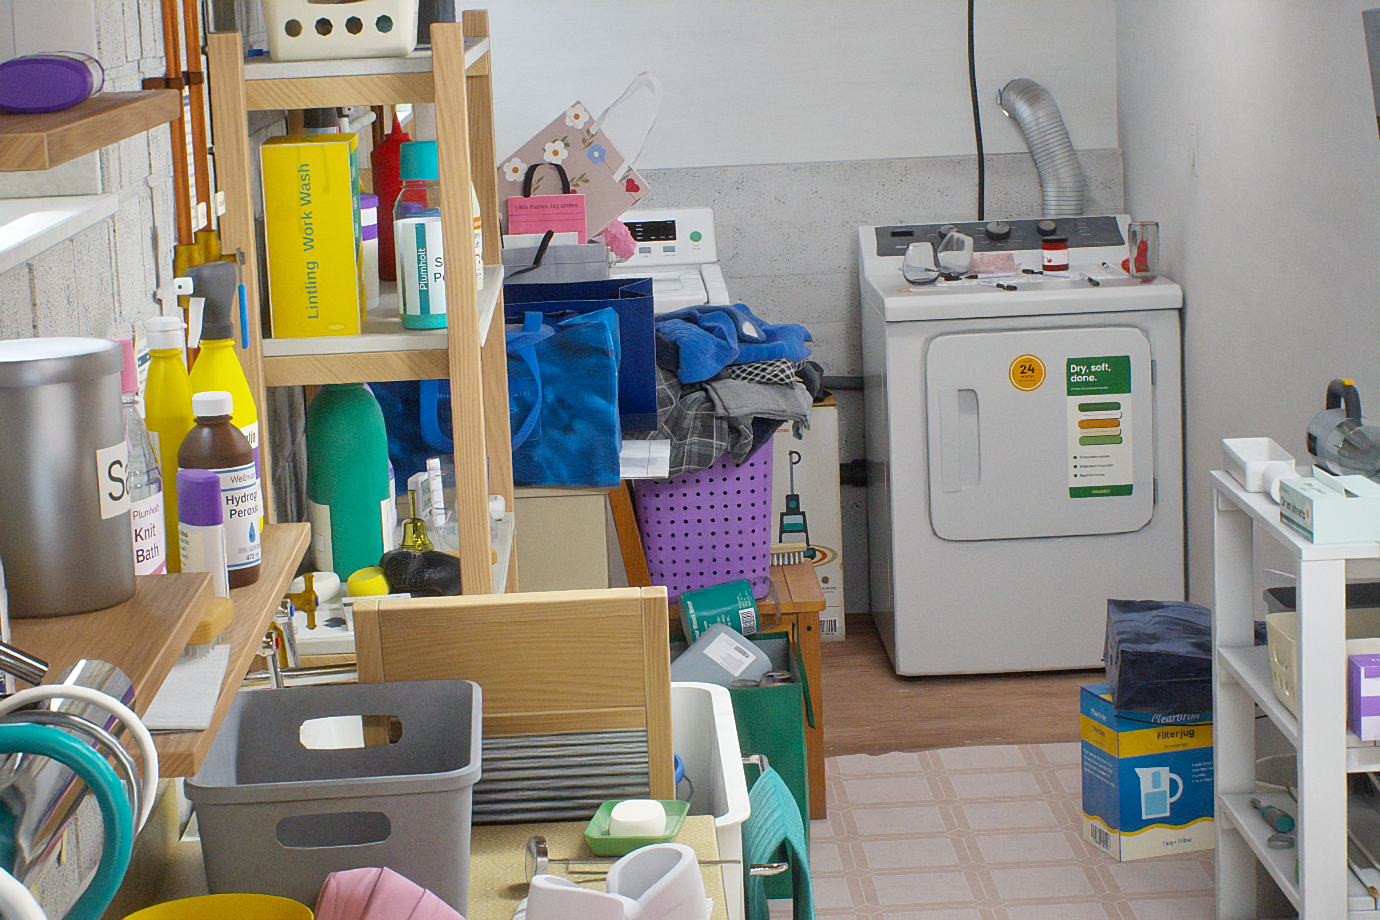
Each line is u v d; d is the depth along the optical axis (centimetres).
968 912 544.9
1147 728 568.1
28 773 76.4
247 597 260.8
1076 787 621.5
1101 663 712.2
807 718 566.9
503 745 304.1
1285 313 596.1
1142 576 709.6
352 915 252.4
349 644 379.2
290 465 435.9
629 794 307.1
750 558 600.3
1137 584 709.8
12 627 186.6
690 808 365.5
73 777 78.6
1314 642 435.4
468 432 371.3
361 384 415.0
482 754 304.7
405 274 376.4
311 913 240.9
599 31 774.1
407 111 752.5
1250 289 627.7
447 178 366.1
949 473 702.5
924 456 704.4
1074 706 687.2
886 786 628.4
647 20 774.0
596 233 530.6
